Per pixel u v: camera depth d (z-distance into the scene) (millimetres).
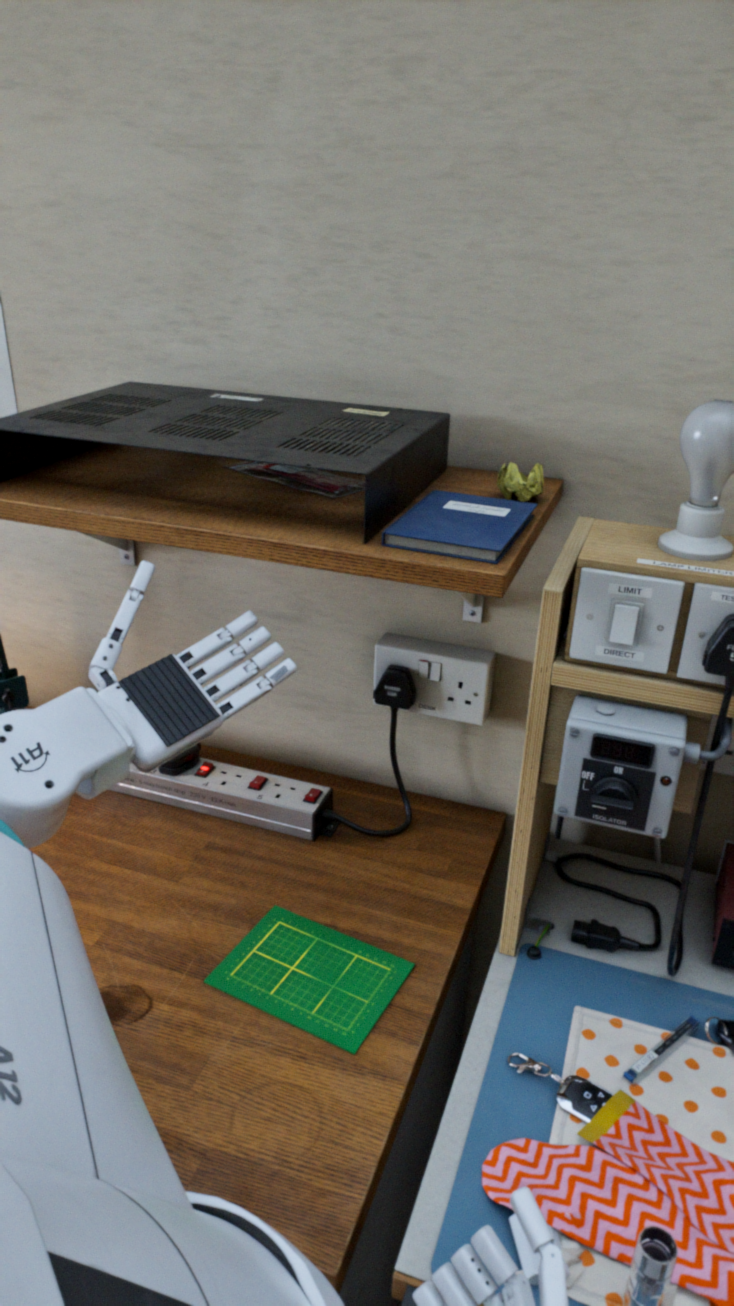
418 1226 730
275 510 888
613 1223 718
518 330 975
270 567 1200
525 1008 929
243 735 1333
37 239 1119
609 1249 708
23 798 658
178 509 882
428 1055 1074
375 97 929
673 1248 647
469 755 1217
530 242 936
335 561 800
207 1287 155
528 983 959
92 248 1099
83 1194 149
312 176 981
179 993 936
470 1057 876
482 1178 764
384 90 924
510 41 870
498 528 817
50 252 1120
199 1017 909
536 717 864
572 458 1012
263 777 1206
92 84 1019
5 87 1054
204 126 997
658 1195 735
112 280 1108
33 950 196
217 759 1326
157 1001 926
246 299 1062
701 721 817
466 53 887
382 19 898
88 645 1362
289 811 1156
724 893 991
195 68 976
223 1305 155
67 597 1337
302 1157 780
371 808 1230
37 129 1061
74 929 224
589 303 941
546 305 956
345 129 951
